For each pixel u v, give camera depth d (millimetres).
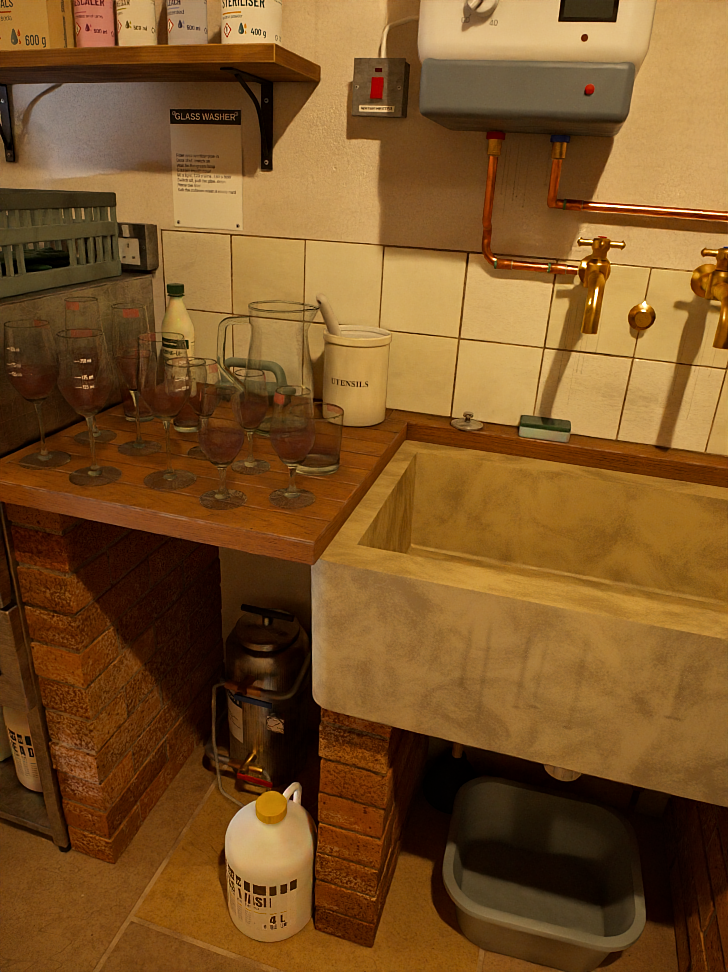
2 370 1006
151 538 1295
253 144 1230
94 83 1272
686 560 1158
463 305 1226
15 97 1329
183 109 1240
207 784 1555
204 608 1569
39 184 1385
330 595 882
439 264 1209
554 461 1223
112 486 951
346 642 905
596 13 805
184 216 1317
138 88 1252
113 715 1261
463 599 826
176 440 1128
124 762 1326
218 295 1356
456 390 1286
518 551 1244
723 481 1149
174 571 1408
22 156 1372
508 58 856
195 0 1056
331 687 944
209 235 1315
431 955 1221
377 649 894
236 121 1221
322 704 964
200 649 1586
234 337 1379
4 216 996
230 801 1515
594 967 1195
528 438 1224
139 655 1325
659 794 1497
